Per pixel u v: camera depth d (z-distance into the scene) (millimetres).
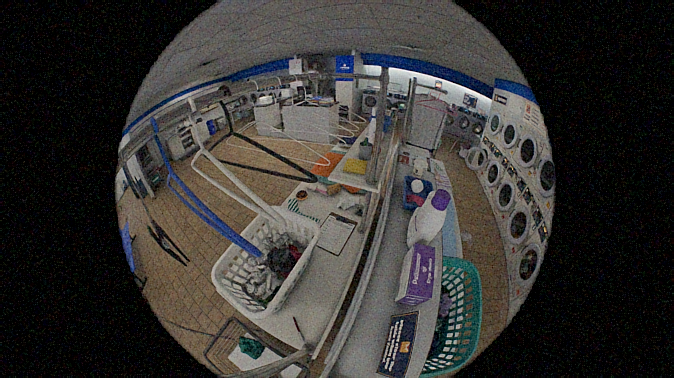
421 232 464
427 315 342
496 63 1061
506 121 1872
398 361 201
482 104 4777
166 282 1147
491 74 1841
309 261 942
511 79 1168
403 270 454
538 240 731
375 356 265
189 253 1663
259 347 697
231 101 8818
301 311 699
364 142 968
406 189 804
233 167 3482
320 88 6726
